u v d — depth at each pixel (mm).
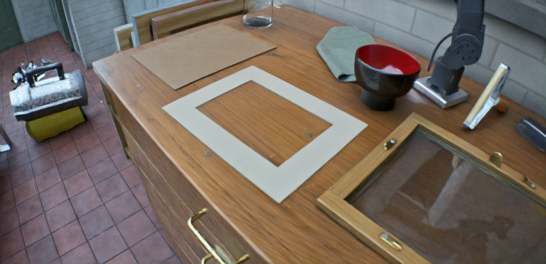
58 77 1599
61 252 1102
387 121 511
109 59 663
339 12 890
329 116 511
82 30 2176
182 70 616
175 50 691
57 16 2613
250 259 423
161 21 876
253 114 511
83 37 2211
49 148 1597
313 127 490
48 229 1179
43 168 1469
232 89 568
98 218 1266
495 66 613
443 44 694
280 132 477
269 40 754
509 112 558
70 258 1088
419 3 693
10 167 1445
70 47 2622
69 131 1729
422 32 723
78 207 1299
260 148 448
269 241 329
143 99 535
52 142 1640
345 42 751
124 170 1512
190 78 591
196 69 620
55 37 2990
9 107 1909
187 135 463
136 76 600
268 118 504
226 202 369
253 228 342
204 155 431
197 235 446
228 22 851
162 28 891
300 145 456
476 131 500
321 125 495
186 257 952
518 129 497
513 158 444
